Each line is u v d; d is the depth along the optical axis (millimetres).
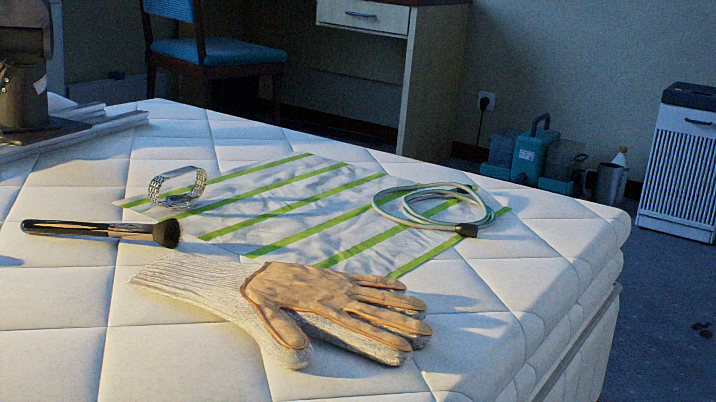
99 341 587
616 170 2969
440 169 1117
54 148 1046
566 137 3375
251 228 833
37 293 652
